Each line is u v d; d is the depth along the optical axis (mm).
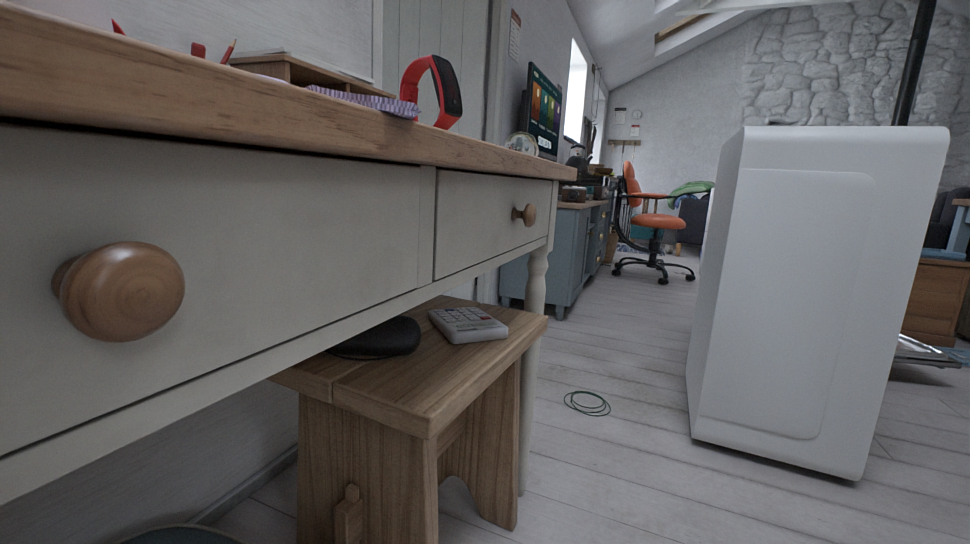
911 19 4361
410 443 525
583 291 2837
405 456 532
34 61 106
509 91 2100
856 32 4538
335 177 255
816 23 4670
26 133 129
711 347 1097
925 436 1291
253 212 205
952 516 961
